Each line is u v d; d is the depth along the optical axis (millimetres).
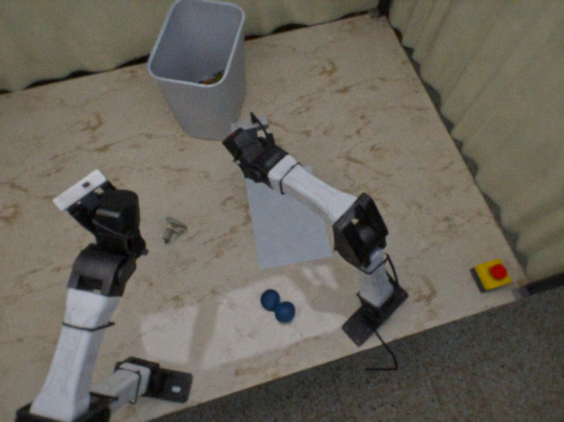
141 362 899
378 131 1297
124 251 649
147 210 1184
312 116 1317
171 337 1047
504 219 1163
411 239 1157
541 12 865
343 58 1413
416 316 1073
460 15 1114
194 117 1150
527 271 1115
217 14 1132
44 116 1309
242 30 1103
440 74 1305
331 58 1412
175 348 1037
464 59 1171
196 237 1153
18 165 1238
